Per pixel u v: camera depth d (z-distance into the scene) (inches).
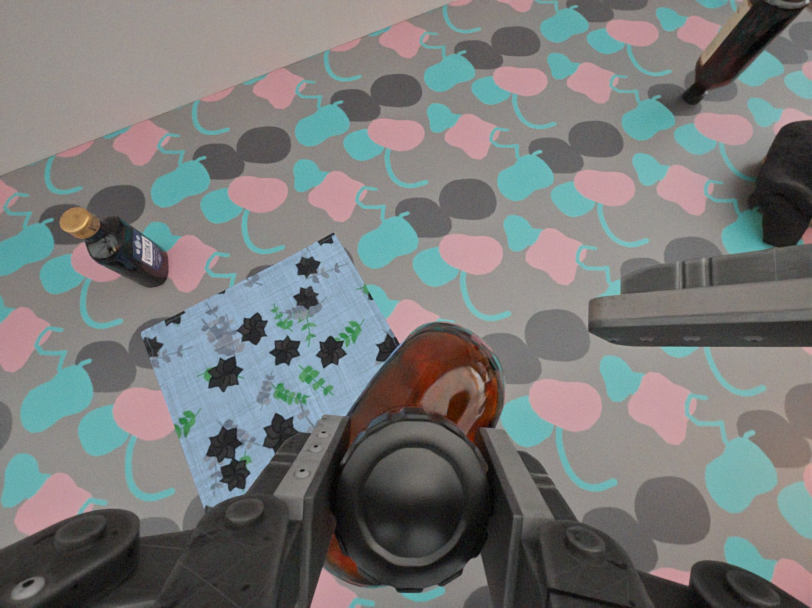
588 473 18.16
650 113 24.66
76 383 19.50
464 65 25.93
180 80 23.48
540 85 25.38
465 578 16.88
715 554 17.14
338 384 19.41
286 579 2.14
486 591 16.73
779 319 2.25
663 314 2.70
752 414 18.97
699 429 18.76
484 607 16.55
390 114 24.68
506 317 20.52
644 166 23.42
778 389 19.33
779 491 17.91
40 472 18.23
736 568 2.02
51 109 21.54
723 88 25.27
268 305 20.70
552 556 2.00
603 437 18.65
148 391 19.37
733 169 23.34
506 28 26.96
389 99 25.05
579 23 27.09
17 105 20.61
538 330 20.29
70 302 20.83
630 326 2.85
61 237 22.03
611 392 19.31
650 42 26.53
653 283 2.94
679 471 18.18
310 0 23.06
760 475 18.12
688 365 19.71
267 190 22.96
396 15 26.56
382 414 3.51
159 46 21.39
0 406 19.16
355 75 25.68
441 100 25.02
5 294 20.98
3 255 21.69
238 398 19.19
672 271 2.87
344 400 19.17
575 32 26.83
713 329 2.62
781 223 20.63
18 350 20.03
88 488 18.01
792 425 18.81
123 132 24.29
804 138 20.53
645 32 26.82
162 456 18.43
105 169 23.44
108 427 18.84
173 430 18.80
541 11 27.46
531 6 27.62
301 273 21.27
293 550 2.25
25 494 17.94
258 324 20.38
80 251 21.76
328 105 24.91
